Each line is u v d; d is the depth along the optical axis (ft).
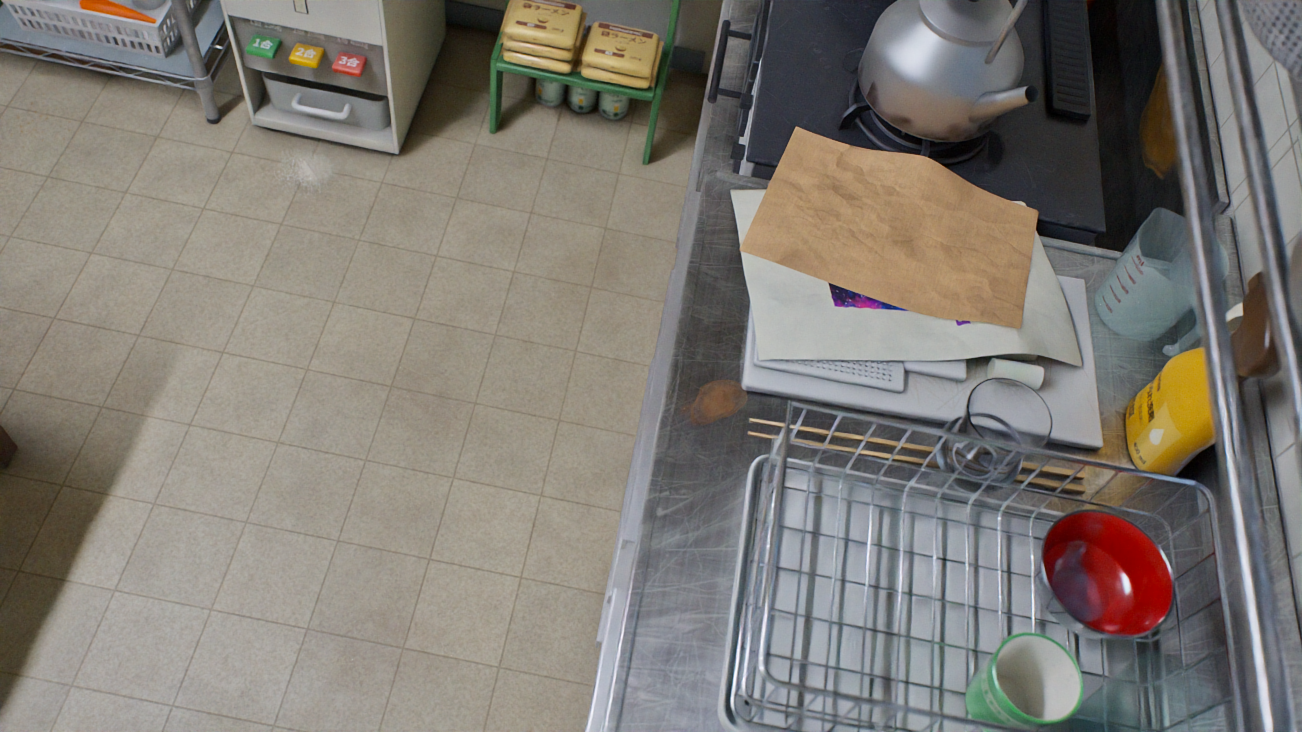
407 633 5.615
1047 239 3.987
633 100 7.822
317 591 5.678
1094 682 3.108
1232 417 1.880
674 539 3.208
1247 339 3.059
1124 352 3.768
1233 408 1.888
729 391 3.497
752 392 3.509
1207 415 3.222
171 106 7.302
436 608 5.702
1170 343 3.812
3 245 6.576
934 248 3.859
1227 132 3.916
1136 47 4.785
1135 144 4.586
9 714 5.196
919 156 4.036
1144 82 4.624
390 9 6.349
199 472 5.951
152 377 6.223
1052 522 3.318
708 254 3.788
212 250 6.729
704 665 3.019
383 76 6.700
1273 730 1.592
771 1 4.555
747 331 3.634
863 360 3.540
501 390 6.437
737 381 3.525
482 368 6.502
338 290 6.679
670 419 3.408
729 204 3.920
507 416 6.350
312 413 6.217
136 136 7.133
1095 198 4.157
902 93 3.928
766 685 2.996
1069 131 4.337
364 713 5.382
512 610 5.742
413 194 7.140
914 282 3.761
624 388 6.541
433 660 5.558
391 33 6.471
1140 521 3.420
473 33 7.997
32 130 7.062
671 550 3.189
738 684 2.989
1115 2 5.140
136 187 6.916
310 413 6.216
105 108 7.228
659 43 7.018
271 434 6.119
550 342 6.654
